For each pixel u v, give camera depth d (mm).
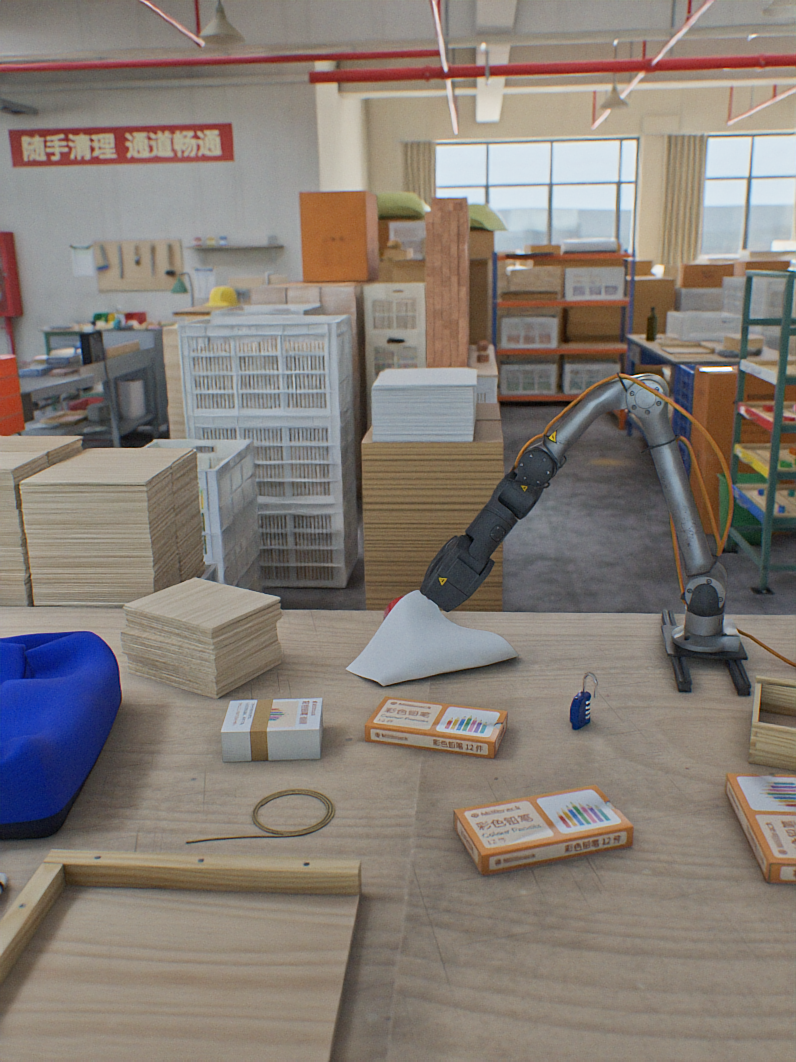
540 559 4714
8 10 8424
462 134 13570
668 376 11381
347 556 4477
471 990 949
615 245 8972
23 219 9945
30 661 1484
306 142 9520
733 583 4323
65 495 1985
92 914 1048
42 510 1996
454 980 963
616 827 1164
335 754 1404
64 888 1092
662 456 1635
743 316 4474
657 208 13576
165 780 1343
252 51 8229
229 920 1034
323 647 1788
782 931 1023
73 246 9979
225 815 1256
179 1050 865
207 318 4503
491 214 10805
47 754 1203
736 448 4590
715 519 5047
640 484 6177
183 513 2234
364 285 6097
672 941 1011
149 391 7740
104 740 1391
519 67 8788
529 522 5361
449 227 4743
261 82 9365
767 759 1345
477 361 5345
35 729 1291
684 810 1246
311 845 1188
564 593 4239
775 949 997
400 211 10364
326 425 4151
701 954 992
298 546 4321
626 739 1430
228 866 1076
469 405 3371
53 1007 918
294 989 935
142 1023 897
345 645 1795
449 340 4894
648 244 13716
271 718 1412
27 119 9671
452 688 1609
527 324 9920
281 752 1386
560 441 1691
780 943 1005
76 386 5962
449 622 1740
